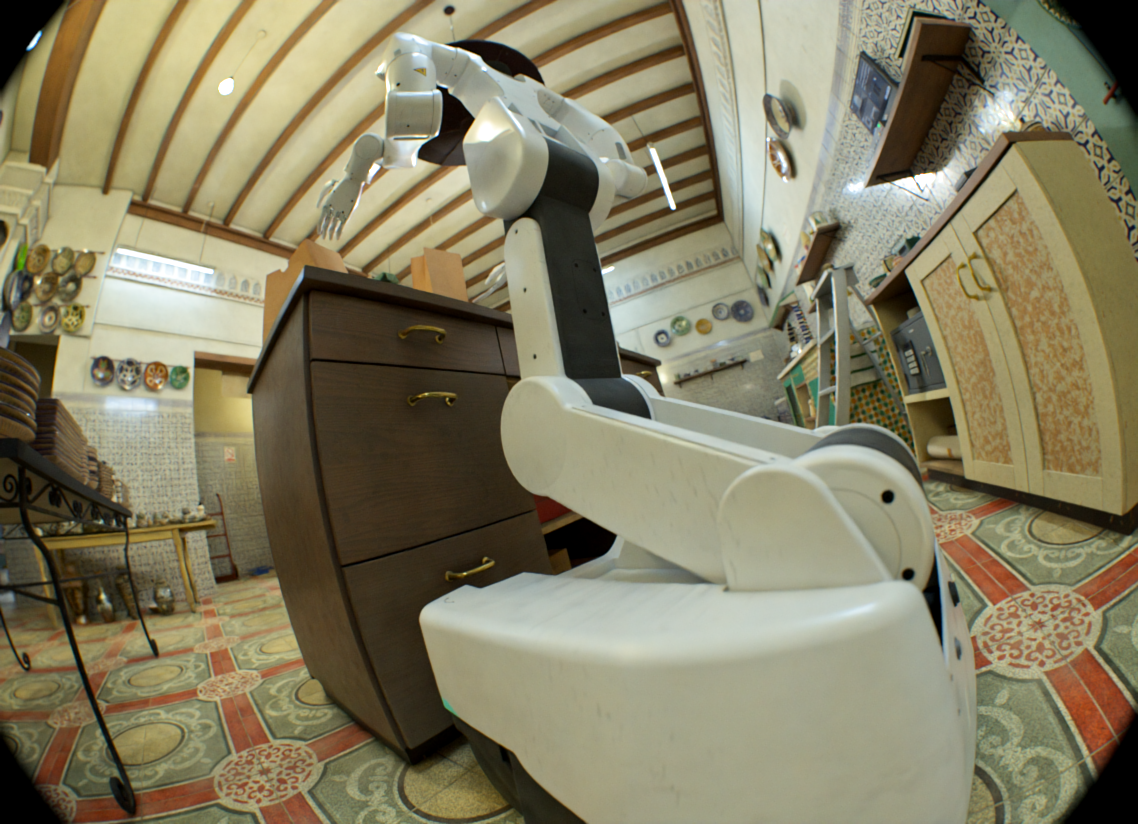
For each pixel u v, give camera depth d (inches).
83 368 58.09
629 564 25.28
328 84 82.21
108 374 67.86
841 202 65.10
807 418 106.85
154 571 70.88
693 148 167.09
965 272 23.44
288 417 23.76
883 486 7.48
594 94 125.19
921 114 23.45
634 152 166.43
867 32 23.36
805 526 8.34
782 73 55.70
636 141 156.82
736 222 191.04
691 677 7.54
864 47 26.53
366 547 20.99
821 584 7.93
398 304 28.58
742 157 122.51
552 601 13.73
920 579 6.47
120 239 69.91
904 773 3.68
